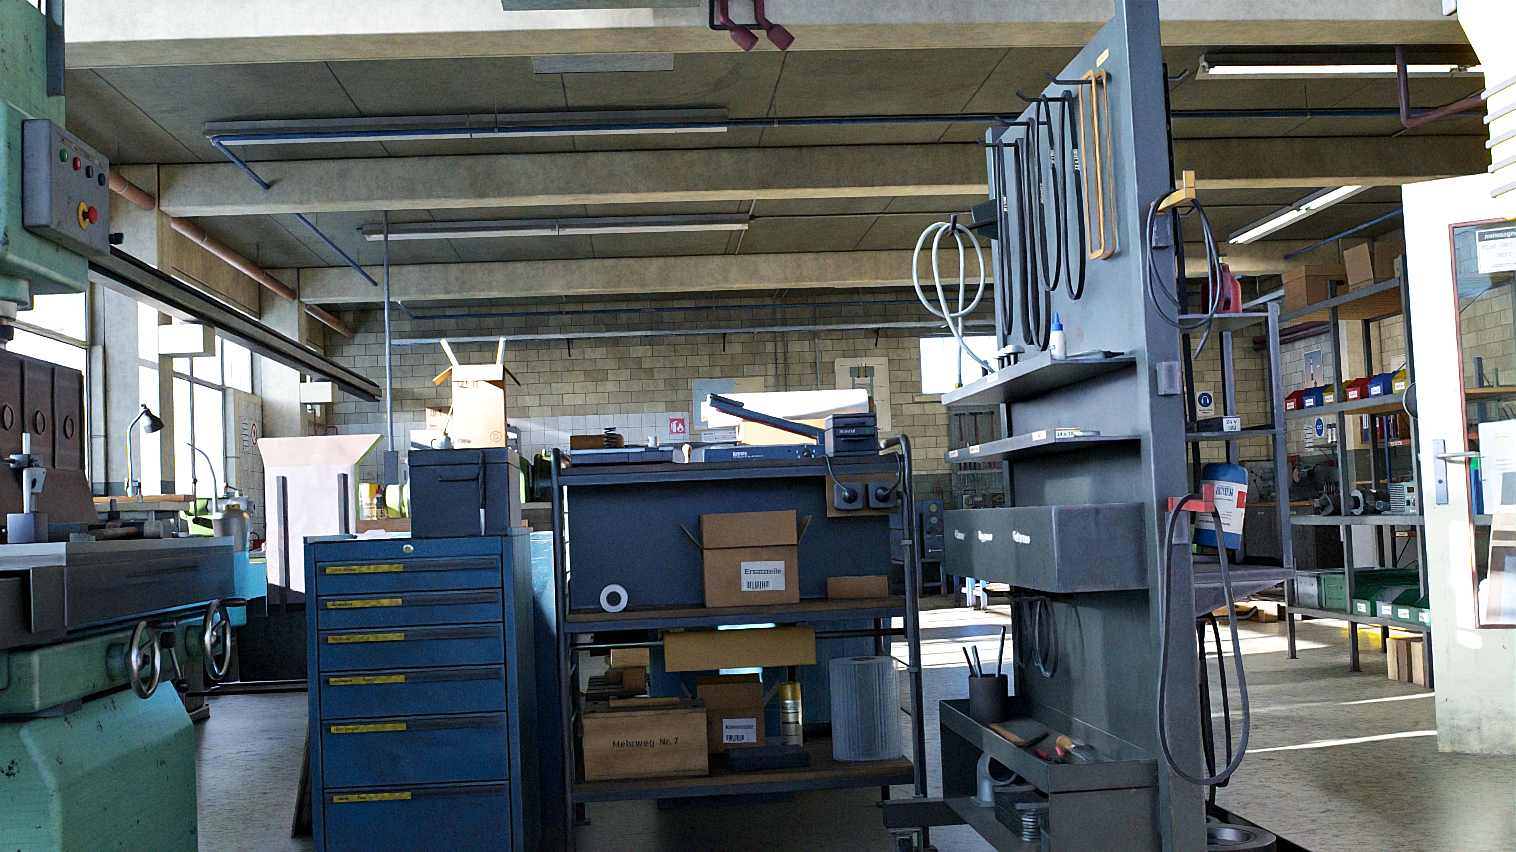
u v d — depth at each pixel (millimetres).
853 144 10030
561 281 13878
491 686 3977
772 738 4780
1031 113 3637
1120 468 3069
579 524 4378
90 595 2758
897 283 14284
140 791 3187
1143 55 2884
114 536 3065
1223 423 2925
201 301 9583
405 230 11919
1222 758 5399
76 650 2782
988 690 3788
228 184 9696
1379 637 9493
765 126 9468
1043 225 3397
